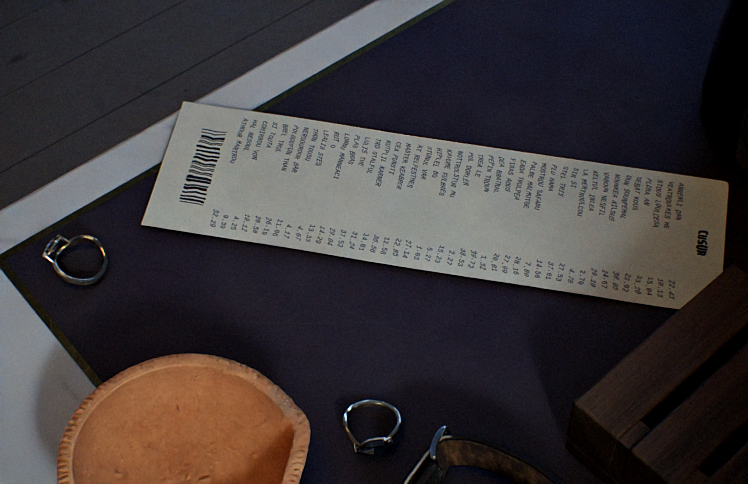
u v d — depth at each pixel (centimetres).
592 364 55.8
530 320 56.8
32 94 161.7
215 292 57.5
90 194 60.0
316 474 53.2
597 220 59.3
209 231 58.9
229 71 163.7
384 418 54.5
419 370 55.6
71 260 58.2
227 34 166.7
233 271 58.0
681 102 62.8
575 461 53.6
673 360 52.2
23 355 55.9
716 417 51.0
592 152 61.3
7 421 54.3
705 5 65.9
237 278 57.8
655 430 50.7
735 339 53.2
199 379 53.3
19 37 166.2
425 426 54.3
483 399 54.9
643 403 51.2
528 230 59.0
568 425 52.6
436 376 55.5
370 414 54.6
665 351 52.4
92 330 56.5
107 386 52.3
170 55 164.9
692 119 62.3
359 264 58.2
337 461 53.5
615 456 51.4
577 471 53.4
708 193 60.1
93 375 55.4
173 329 56.5
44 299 57.2
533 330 56.6
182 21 167.7
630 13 65.6
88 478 51.4
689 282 57.7
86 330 56.5
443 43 64.6
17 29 166.9
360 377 55.4
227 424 53.1
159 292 57.4
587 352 56.1
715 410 51.1
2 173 155.8
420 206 59.6
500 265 58.1
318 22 167.7
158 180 60.2
